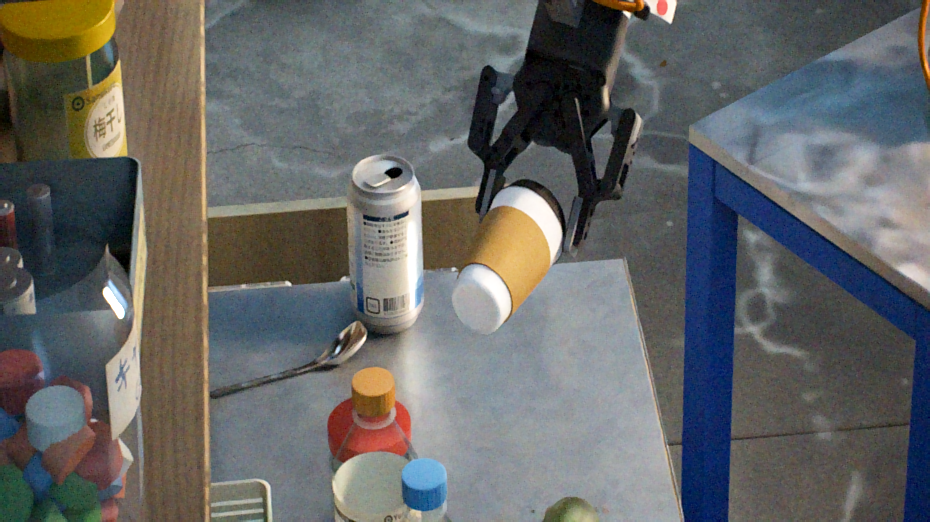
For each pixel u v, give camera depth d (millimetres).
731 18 4554
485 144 2159
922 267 2373
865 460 3635
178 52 1909
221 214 2919
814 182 2481
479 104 2161
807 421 3703
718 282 2614
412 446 2254
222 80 4434
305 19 4582
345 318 2397
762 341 3847
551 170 4204
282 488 2215
